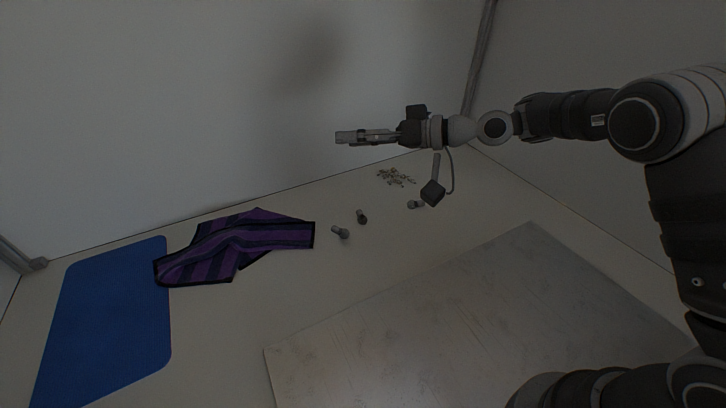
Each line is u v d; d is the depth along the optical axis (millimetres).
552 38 627
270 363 435
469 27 741
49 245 577
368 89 709
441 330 471
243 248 602
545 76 664
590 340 458
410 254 602
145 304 515
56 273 570
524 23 670
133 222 629
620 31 524
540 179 751
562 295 518
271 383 415
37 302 523
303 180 776
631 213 593
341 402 397
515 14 682
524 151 768
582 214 682
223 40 516
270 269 575
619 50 533
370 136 386
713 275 179
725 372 177
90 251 612
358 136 387
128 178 574
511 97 755
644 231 583
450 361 436
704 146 175
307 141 713
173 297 530
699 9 436
